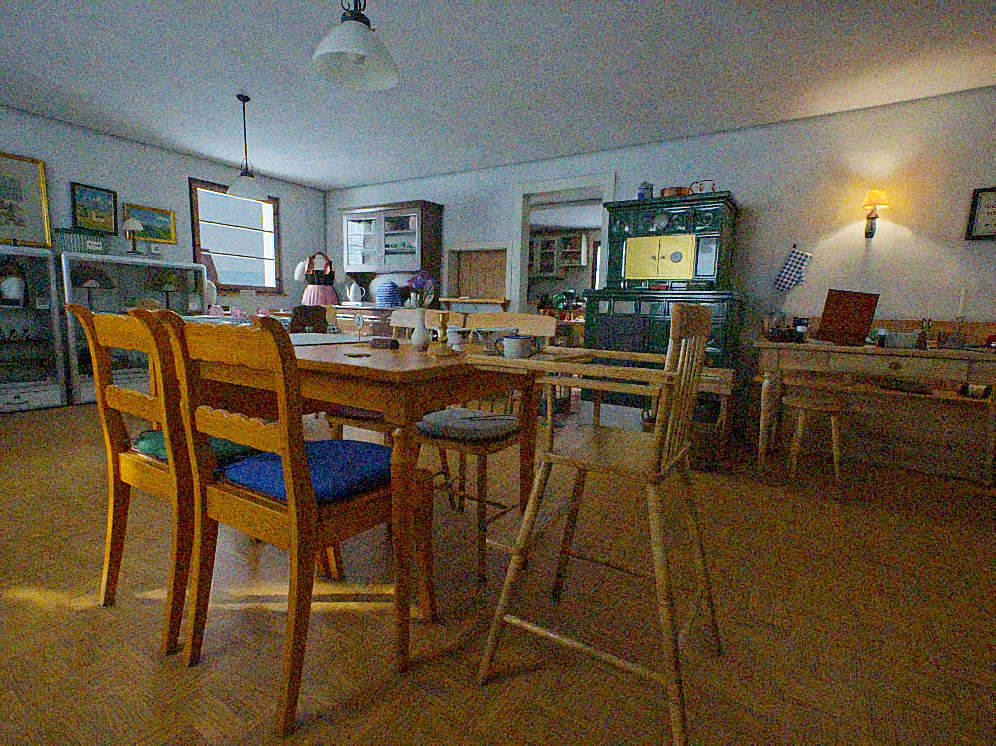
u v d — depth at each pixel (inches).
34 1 98.07
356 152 181.59
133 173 180.85
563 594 62.53
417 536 53.74
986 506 98.83
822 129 137.06
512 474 106.51
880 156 131.14
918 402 117.95
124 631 53.92
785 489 103.44
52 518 80.28
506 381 58.62
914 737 43.96
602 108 135.03
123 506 58.53
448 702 45.23
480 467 65.22
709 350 132.03
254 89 131.54
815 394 128.51
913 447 119.21
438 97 131.37
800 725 44.43
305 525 40.91
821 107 131.86
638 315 141.27
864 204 128.19
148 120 158.85
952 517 92.54
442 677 48.16
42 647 51.50
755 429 136.66
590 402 151.11
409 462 45.55
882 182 131.35
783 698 47.35
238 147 181.97
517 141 163.32
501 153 176.43
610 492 97.93
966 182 123.19
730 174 149.74
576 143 163.52
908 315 130.91
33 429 131.37
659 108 134.14
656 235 140.86
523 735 42.10
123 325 50.49
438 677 48.15
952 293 126.16
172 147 185.99
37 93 142.56
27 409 153.25
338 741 41.09
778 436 133.86
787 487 104.69
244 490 46.80
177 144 182.03
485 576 66.05
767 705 46.42
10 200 155.60
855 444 125.06
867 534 83.63
